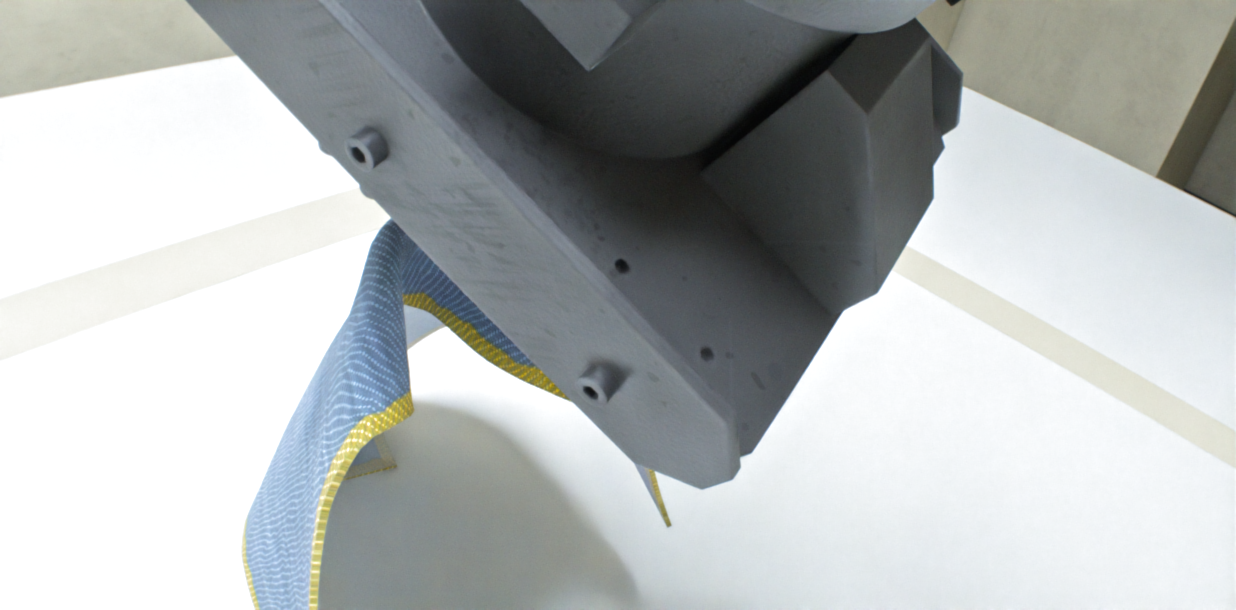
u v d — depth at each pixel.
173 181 0.423
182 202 0.409
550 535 0.295
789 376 0.115
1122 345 0.496
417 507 0.291
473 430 0.328
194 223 0.397
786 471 0.346
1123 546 0.349
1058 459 0.390
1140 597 0.325
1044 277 0.548
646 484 0.246
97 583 0.237
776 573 0.301
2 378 0.291
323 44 0.092
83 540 0.247
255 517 0.238
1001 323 0.484
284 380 0.326
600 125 0.107
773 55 0.097
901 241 0.120
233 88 0.524
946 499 0.352
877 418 0.387
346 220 0.427
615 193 0.111
